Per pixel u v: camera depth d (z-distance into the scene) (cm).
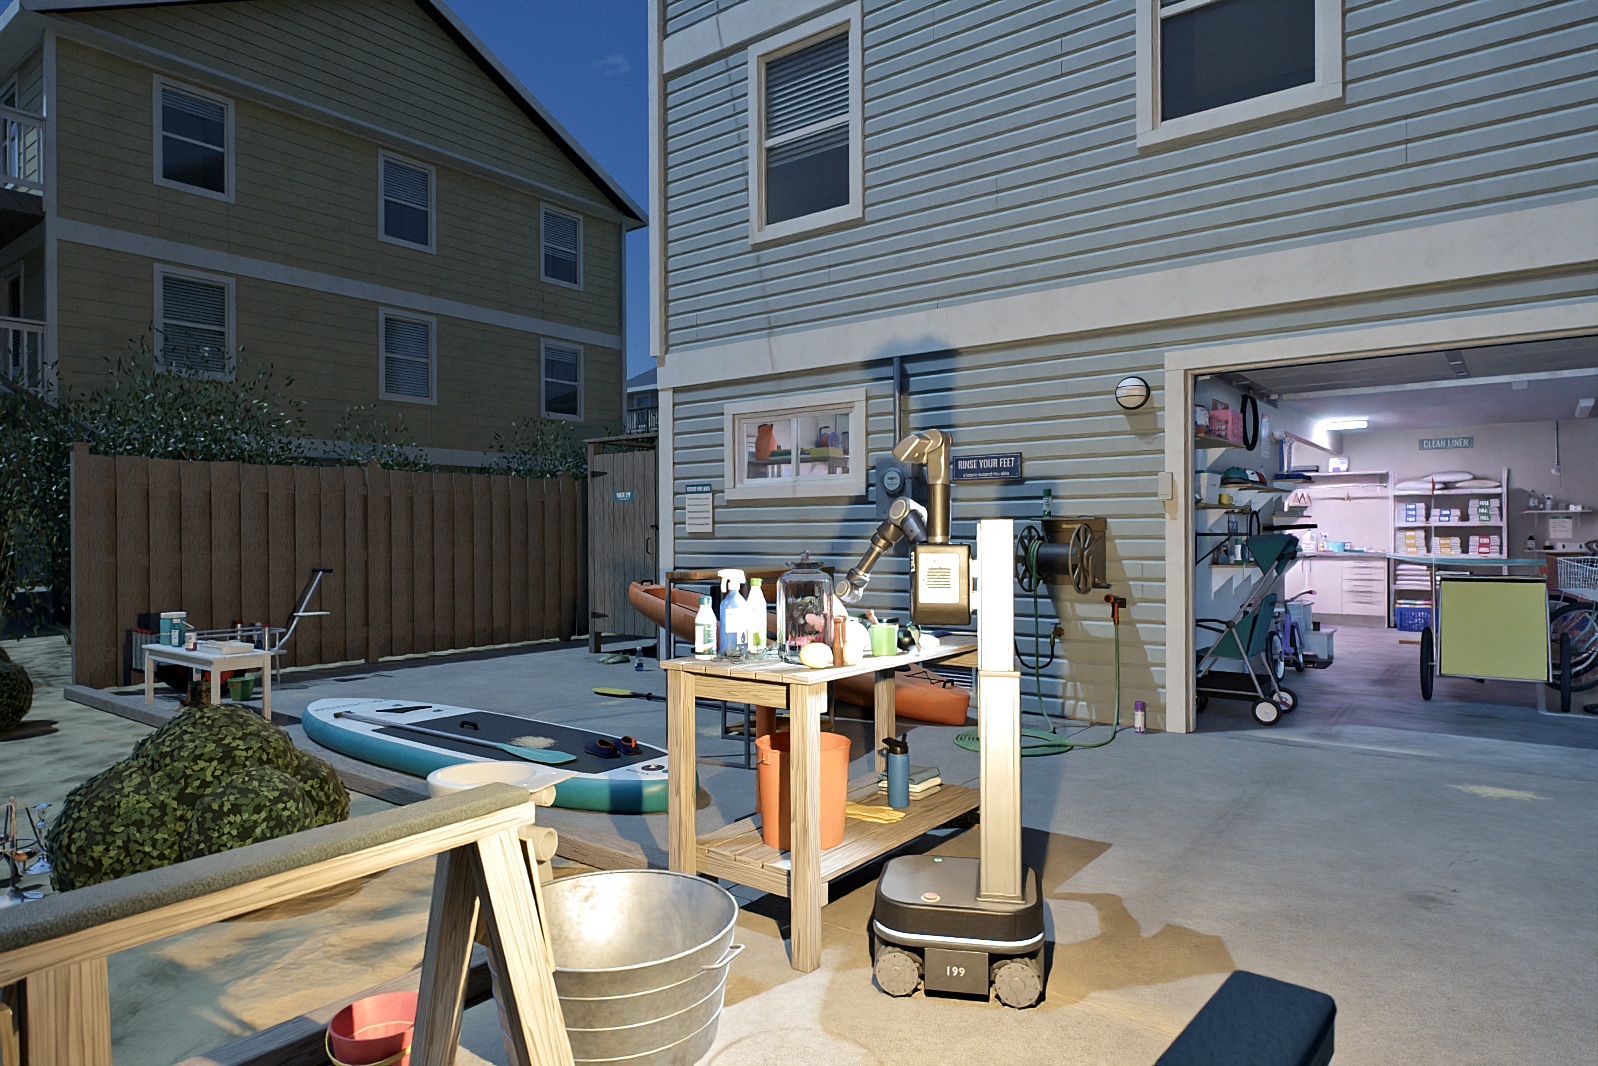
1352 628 1148.0
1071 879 323.1
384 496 896.3
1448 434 1156.3
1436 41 480.6
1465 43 473.2
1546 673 606.7
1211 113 548.2
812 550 722.8
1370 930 280.6
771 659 288.2
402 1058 194.3
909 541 280.1
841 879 324.2
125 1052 217.9
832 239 710.3
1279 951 266.9
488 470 1280.6
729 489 771.5
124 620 725.4
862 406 691.9
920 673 606.7
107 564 718.4
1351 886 315.4
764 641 310.9
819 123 719.6
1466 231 471.3
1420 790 431.4
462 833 161.1
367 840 146.7
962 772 468.1
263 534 810.7
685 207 804.9
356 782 436.9
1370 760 488.2
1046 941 274.2
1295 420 980.2
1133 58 573.5
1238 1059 82.4
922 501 665.8
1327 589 1185.1
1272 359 525.6
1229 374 627.2
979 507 637.2
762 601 310.5
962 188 644.0
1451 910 295.1
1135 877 324.6
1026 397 616.3
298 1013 235.3
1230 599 766.0
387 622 898.2
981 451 636.1
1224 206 542.9
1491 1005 236.0
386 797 420.9
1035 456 612.6
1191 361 551.7
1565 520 1088.7
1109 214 582.7
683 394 805.8
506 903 163.1
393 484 897.4
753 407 755.5
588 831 349.3
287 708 651.6
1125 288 574.5
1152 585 567.8
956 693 578.8
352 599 865.8
